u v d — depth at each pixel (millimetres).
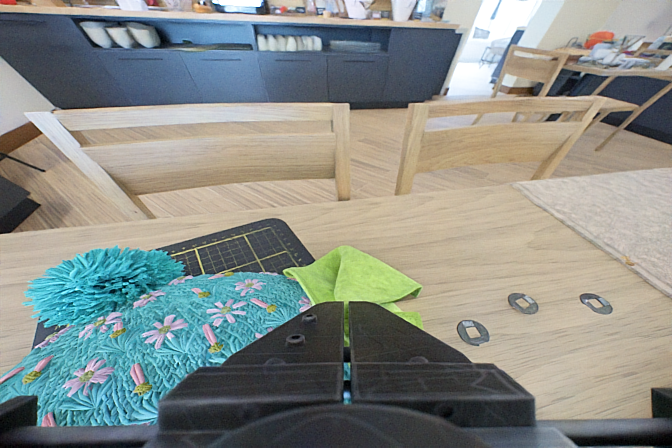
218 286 156
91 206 1313
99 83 2082
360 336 81
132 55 1962
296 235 261
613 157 2040
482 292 215
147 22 2159
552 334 188
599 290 221
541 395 157
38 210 1273
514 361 172
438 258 244
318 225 275
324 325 92
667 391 51
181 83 2201
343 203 309
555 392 159
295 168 480
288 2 2191
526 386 161
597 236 272
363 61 2309
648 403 156
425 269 232
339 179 502
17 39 1757
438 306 203
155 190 450
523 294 214
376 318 99
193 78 2185
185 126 2235
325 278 194
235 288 154
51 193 1389
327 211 295
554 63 1344
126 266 149
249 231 260
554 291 218
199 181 462
